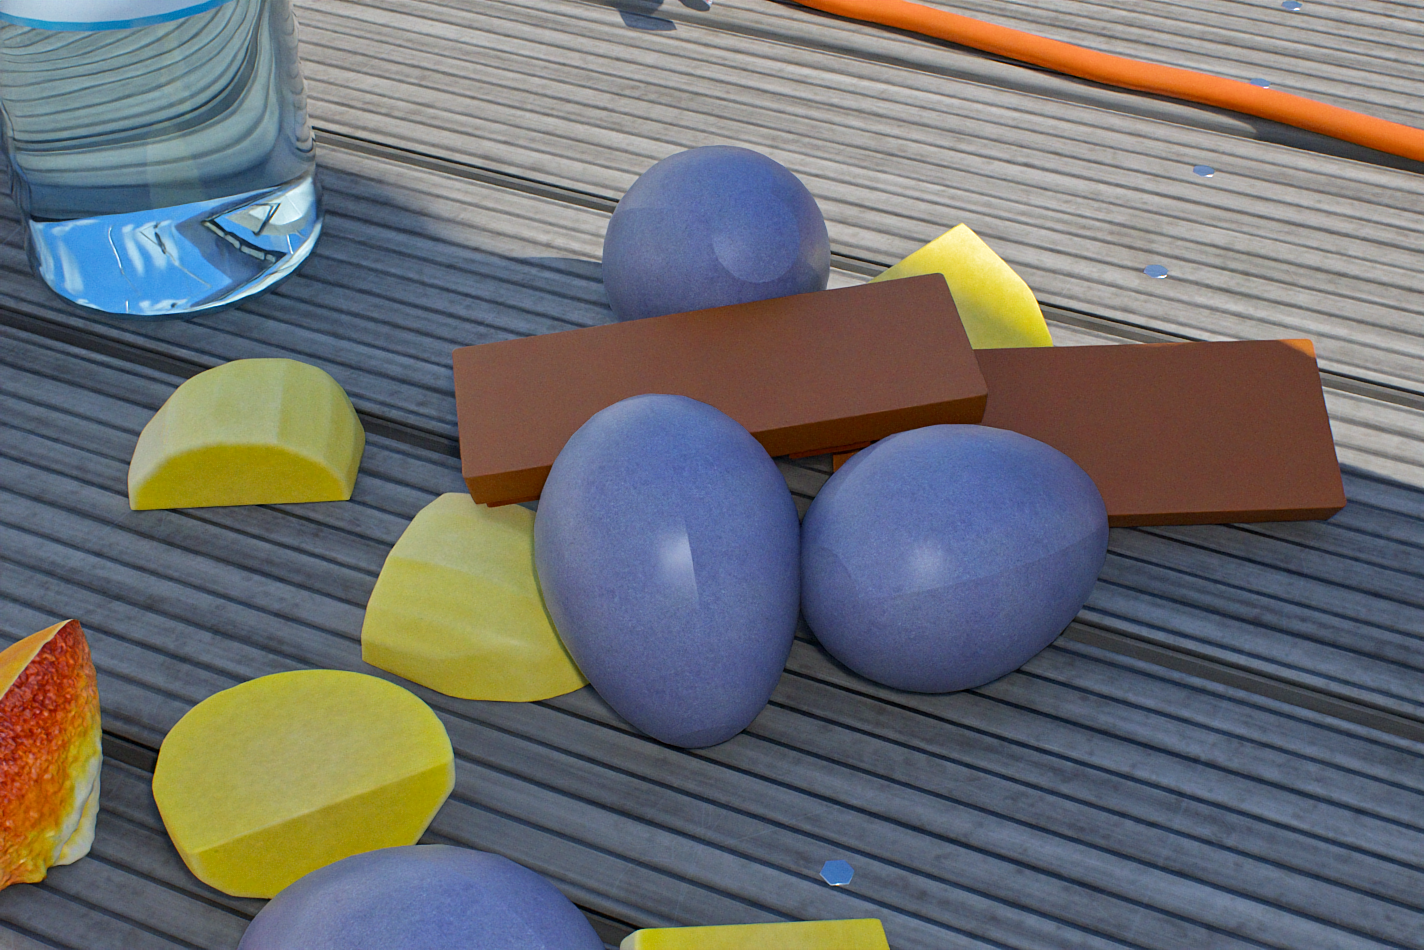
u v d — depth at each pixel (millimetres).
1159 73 685
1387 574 506
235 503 528
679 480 437
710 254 517
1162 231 628
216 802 421
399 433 562
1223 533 519
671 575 432
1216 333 586
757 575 439
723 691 439
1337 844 440
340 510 528
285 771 427
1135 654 495
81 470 542
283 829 414
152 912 428
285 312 598
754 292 520
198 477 522
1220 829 443
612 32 732
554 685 473
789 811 448
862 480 449
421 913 351
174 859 439
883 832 443
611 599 436
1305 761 458
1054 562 447
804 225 526
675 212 521
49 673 427
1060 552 448
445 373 574
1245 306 597
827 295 520
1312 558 511
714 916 426
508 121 683
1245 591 502
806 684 478
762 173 526
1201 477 511
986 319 546
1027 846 440
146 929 424
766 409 490
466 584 475
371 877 362
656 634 434
